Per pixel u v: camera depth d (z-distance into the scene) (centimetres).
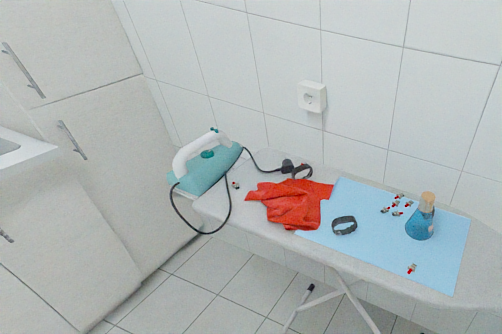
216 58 116.2
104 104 126.8
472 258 90.9
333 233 94.3
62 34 110.8
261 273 184.2
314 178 112.7
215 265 186.5
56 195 120.9
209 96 129.1
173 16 113.0
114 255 148.1
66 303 137.5
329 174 115.0
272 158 119.8
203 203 100.3
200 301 170.2
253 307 169.0
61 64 112.6
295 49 101.3
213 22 107.9
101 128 128.3
